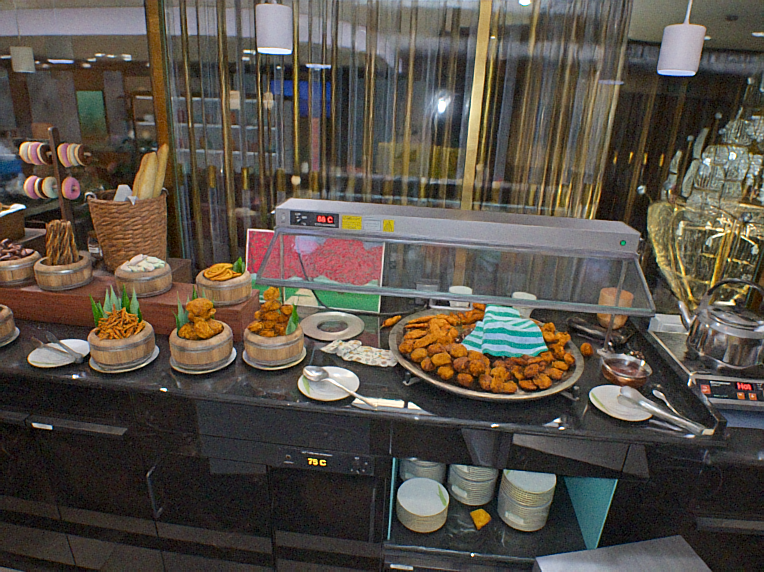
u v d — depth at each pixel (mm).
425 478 1649
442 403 1339
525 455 1330
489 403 1349
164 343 1578
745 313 1465
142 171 1777
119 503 1569
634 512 1364
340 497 1482
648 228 2905
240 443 1419
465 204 1891
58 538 1674
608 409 1322
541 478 1552
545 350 1484
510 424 1263
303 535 1558
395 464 1477
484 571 1475
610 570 1137
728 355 1454
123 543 1640
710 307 1533
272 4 1413
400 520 1555
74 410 1446
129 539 1629
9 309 1530
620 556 1176
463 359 1370
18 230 1931
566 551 1482
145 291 1611
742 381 1440
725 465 1247
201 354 1384
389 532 1489
